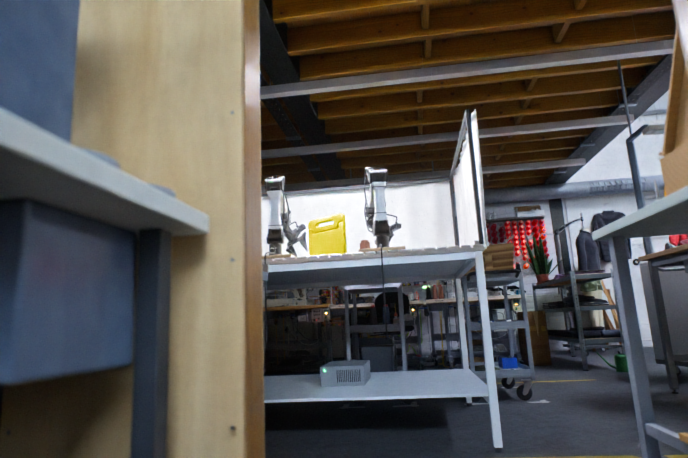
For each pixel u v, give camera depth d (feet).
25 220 1.863
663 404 8.740
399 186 10.837
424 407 9.670
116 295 2.390
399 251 7.081
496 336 17.018
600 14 10.198
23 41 2.079
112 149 3.141
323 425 8.436
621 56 10.361
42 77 2.175
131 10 3.335
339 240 8.043
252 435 2.803
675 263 10.259
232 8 3.226
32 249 1.876
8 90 1.978
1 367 1.751
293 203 11.115
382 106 14.411
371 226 8.170
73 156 1.681
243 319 2.812
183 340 2.826
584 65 12.547
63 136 2.282
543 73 12.656
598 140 17.359
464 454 6.215
